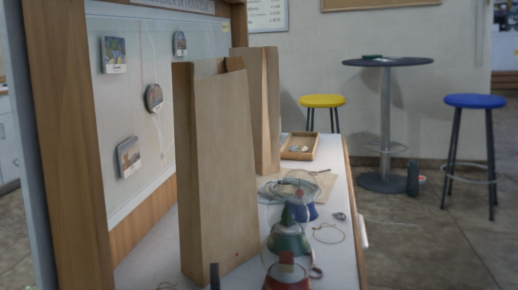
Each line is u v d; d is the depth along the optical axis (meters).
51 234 0.495
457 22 2.808
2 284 1.866
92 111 0.432
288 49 3.259
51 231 0.495
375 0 2.964
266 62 0.886
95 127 0.437
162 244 0.629
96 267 0.444
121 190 0.583
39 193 0.476
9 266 2.022
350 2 3.027
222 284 0.515
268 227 0.664
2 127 2.987
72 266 0.457
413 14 2.899
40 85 0.430
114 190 0.564
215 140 0.504
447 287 1.638
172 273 0.548
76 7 0.407
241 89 0.545
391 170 3.059
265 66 0.881
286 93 3.324
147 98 0.662
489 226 2.107
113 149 0.564
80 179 0.431
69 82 0.415
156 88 0.686
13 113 0.447
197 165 0.481
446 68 2.880
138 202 0.634
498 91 5.764
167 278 0.536
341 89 3.165
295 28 3.213
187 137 0.504
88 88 0.426
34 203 0.468
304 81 3.256
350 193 0.779
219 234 0.522
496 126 4.135
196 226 0.504
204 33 0.989
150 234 0.665
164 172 0.736
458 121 2.401
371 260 1.876
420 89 2.963
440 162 2.988
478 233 2.045
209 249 0.510
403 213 2.331
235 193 0.540
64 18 0.405
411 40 2.931
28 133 0.461
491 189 2.155
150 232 0.672
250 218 0.568
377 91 3.072
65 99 0.421
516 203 2.351
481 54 2.787
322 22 3.132
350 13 3.050
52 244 0.496
